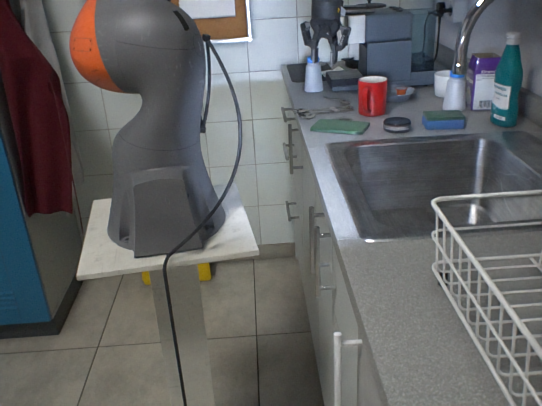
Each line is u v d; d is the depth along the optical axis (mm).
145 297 2418
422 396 622
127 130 1039
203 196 1100
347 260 888
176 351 1071
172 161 1038
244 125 2371
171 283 1180
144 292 2453
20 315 2123
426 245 916
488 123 1456
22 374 2021
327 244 1308
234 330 2181
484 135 1368
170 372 1275
